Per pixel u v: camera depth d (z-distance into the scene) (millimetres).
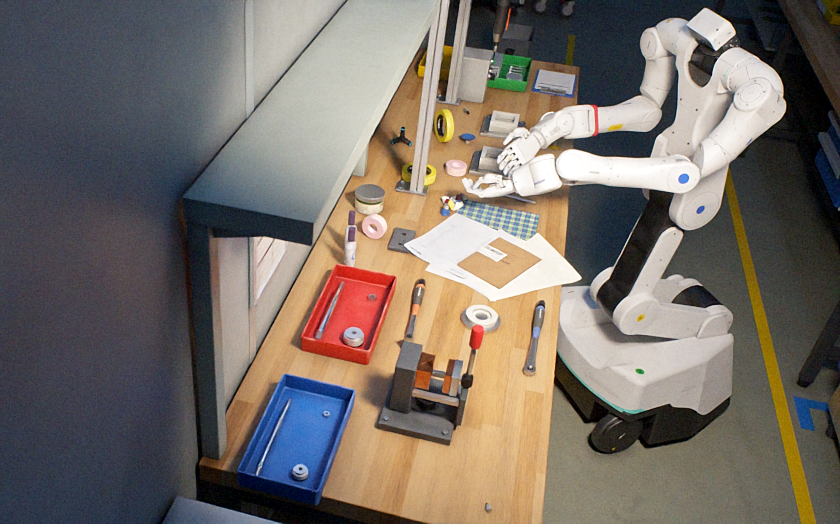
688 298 2923
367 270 2147
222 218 1291
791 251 4039
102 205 1058
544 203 2554
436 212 2482
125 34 1025
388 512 1587
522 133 2463
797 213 4339
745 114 2107
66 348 1042
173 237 1312
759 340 3470
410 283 2186
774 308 3657
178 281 1373
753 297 3715
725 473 2870
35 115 871
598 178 2234
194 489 1701
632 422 2825
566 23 6592
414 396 1736
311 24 1846
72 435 1108
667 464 2891
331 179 1355
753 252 4016
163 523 1518
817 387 3251
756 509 2750
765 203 4408
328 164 1396
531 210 2517
